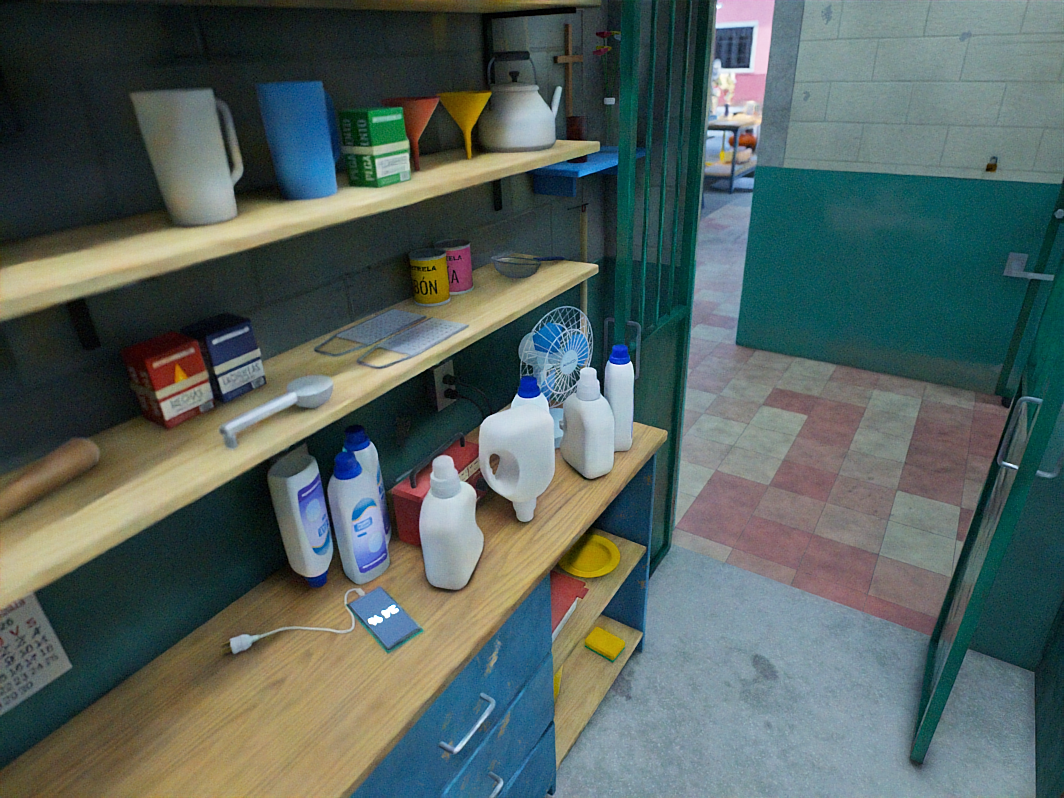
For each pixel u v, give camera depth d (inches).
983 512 72.29
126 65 36.70
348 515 48.96
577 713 75.04
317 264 50.88
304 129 39.04
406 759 42.91
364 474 49.25
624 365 64.14
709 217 304.15
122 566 43.28
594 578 74.18
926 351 149.62
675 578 98.96
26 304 26.33
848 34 133.22
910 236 141.98
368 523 50.25
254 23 42.27
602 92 80.56
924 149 134.18
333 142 43.61
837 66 136.53
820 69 138.41
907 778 70.79
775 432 134.89
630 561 76.43
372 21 49.89
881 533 106.22
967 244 136.83
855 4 130.54
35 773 38.90
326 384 41.36
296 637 47.60
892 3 127.27
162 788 37.88
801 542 105.03
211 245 32.30
